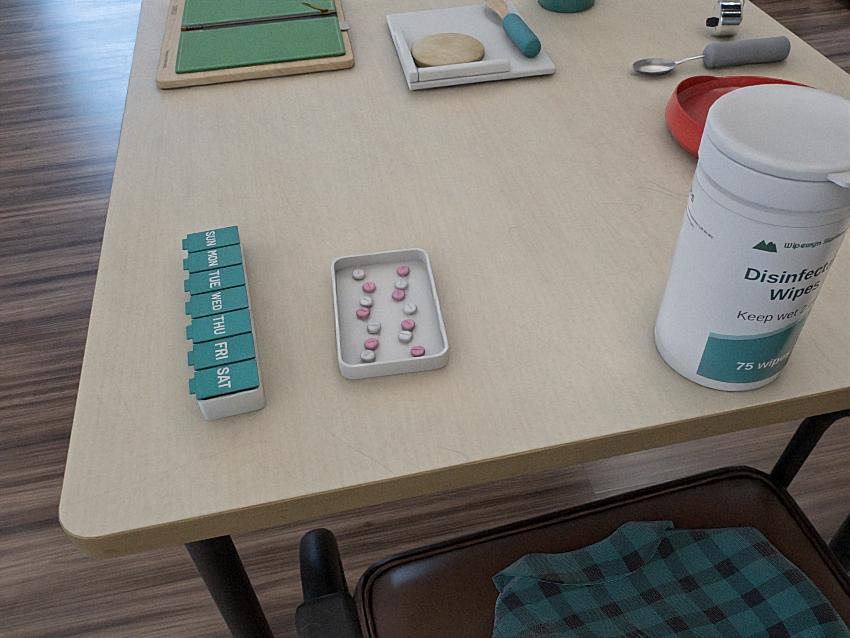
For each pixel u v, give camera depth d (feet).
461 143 2.776
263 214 2.502
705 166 1.582
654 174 2.585
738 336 1.744
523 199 2.509
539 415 1.854
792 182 1.440
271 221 2.472
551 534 2.631
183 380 1.981
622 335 2.039
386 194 2.559
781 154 1.458
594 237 2.349
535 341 2.035
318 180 2.636
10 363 5.404
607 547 2.499
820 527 4.242
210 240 2.268
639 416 1.840
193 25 3.504
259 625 2.519
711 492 2.726
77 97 8.308
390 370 1.951
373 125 2.894
